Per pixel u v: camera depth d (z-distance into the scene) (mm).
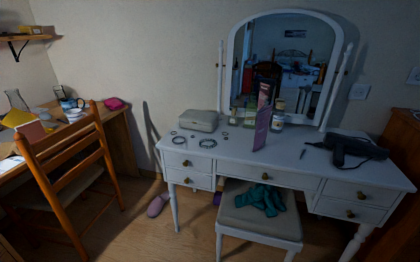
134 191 1622
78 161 1275
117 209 1458
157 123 1455
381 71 914
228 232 935
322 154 852
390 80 921
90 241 1237
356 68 937
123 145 1605
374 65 911
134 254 1167
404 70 887
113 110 1325
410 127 844
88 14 1197
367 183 707
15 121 928
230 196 1023
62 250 1184
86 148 1770
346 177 722
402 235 800
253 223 883
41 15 1295
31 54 1336
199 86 1217
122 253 1172
